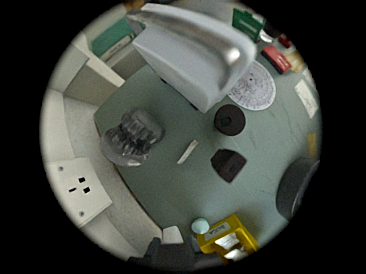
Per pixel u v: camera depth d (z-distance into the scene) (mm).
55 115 97
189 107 172
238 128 134
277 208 124
